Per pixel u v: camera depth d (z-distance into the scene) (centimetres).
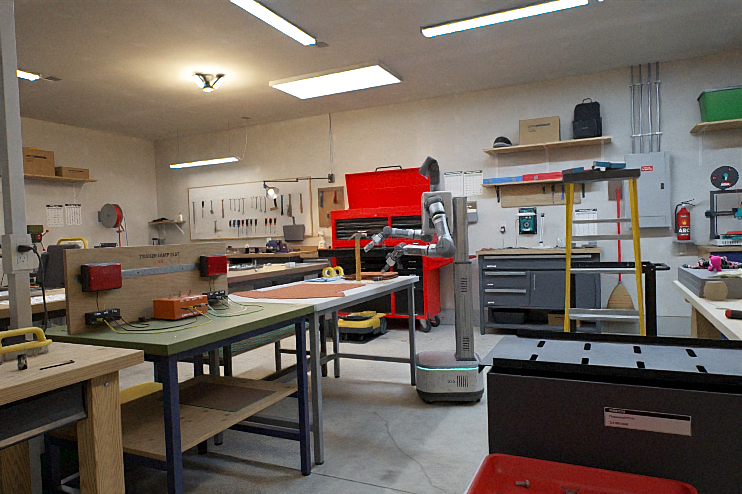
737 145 470.0
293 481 231.3
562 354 92.0
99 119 640.0
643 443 73.2
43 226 633.1
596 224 524.1
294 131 678.0
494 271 527.3
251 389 233.5
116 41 393.6
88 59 430.0
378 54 443.4
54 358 145.1
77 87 505.8
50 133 643.2
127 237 743.6
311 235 670.7
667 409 71.7
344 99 587.4
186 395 228.0
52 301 202.4
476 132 573.4
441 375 321.2
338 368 396.8
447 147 588.7
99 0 326.1
